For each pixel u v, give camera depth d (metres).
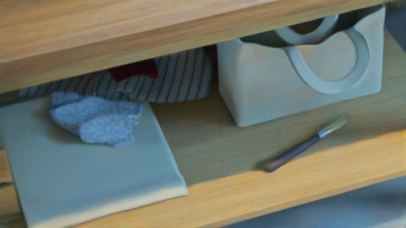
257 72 2.571
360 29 2.593
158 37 2.004
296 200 2.489
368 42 2.628
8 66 1.931
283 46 2.764
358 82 2.488
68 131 2.647
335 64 2.630
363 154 2.590
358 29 2.590
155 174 2.537
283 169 2.556
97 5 2.040
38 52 1.941
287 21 2.180
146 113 2.687
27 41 1.964
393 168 2.556
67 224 2.424
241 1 2.045
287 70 2.594
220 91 2.731
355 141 2.622
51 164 2.567
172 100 2.728
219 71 2.695
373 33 2.614
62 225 2.422
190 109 2.710
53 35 1.976
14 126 2.660
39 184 2.519
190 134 2.645
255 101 2.613
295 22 2.189
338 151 2.598
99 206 2.447
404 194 2.803
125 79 2.730
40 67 1.955
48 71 2.054
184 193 2.489
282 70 2.590
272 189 2.510
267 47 2.490
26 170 2.553
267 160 2.578
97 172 2.546
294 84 2.612
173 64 2.823
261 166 2.564
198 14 2.018
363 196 2.799
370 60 2.662
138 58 2.108
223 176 2.542
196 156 2.590
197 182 2.529
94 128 2.604
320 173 2.546
